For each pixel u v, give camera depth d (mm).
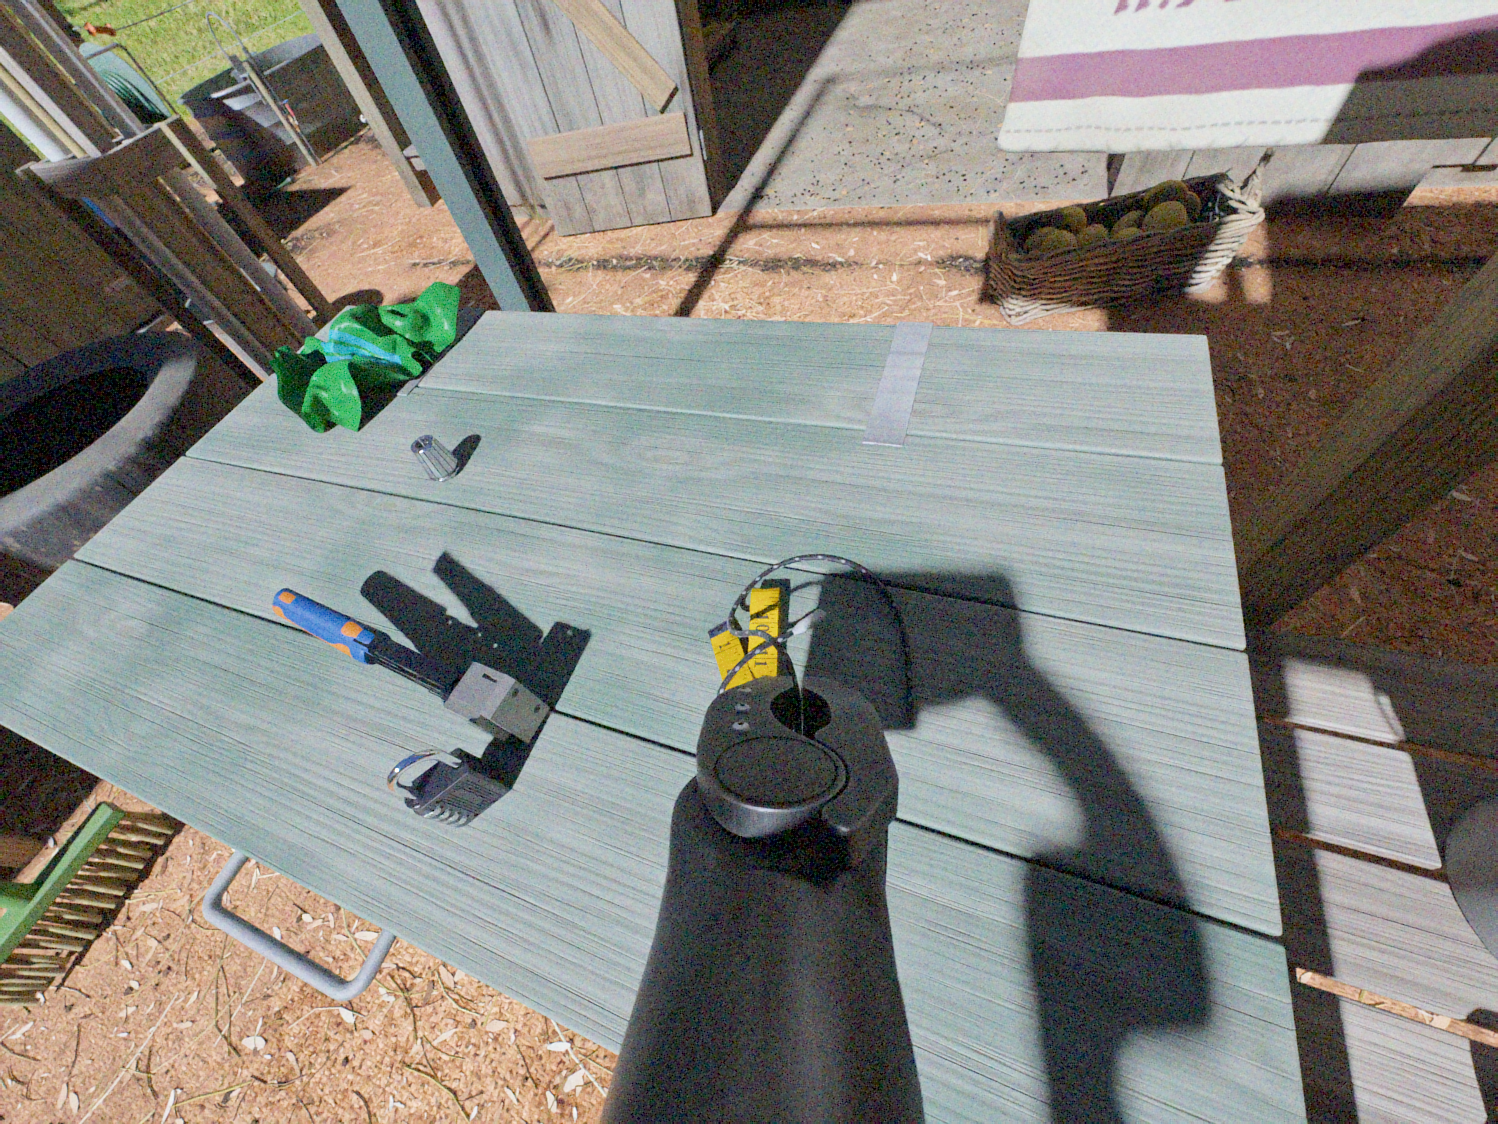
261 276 1335
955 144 1972
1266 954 259
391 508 548
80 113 1029
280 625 491
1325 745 581
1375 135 535
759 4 3425
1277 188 1394
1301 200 1389
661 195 1956
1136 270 1286
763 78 2696
